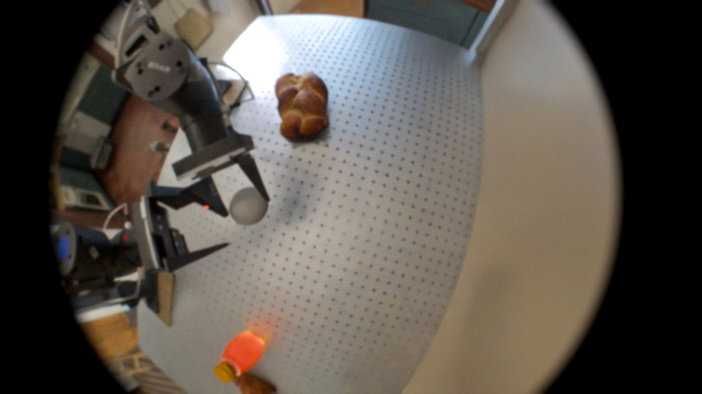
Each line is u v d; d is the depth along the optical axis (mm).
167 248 175
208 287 381
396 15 792
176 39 87
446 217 366
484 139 382
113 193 1545
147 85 89
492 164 333
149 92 91
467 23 633
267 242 390
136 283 327
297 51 485
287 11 1706
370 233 376
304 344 342
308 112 372
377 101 427
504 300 190
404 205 379
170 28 705
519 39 221
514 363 113
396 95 427
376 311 345
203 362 340
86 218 559
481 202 347
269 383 323
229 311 367
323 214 390
